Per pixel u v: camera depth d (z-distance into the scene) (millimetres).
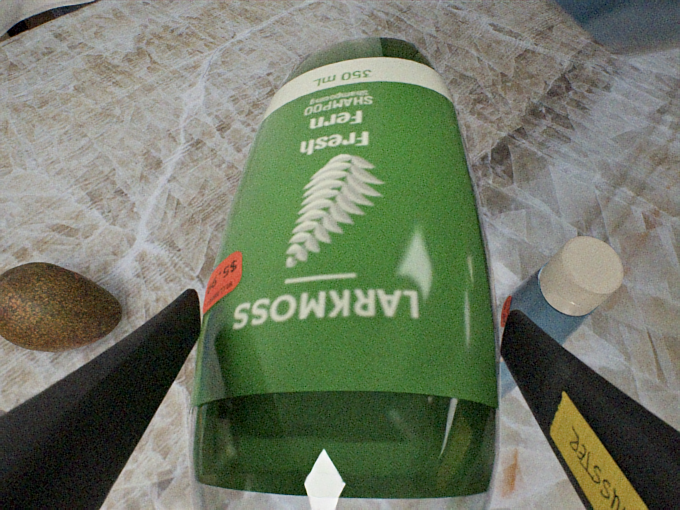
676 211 466
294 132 142
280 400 134
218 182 472
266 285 106
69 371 360
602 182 485
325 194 118
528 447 337
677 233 450
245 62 586
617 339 386
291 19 644
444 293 99
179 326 92
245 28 629
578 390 74
